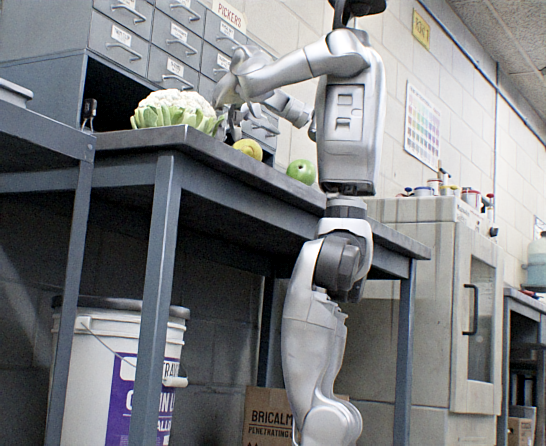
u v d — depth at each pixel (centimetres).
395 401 271.6
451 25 502.6
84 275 232.5
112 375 180.2
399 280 303.3
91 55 191.8
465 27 525.1
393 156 420.2
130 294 248.3
